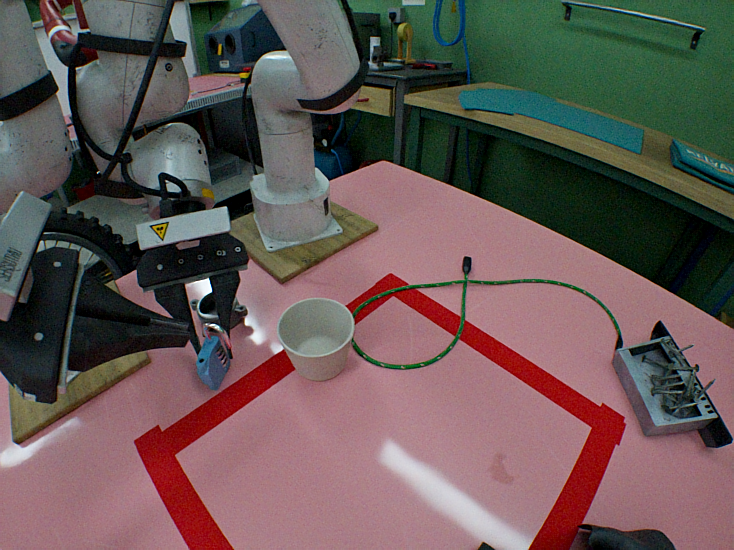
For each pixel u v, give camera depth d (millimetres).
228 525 241
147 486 260
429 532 237
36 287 181
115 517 233
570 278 477
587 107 1209
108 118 269
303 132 444
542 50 1219
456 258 517
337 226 560
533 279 469
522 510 243
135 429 304
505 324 412
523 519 236
